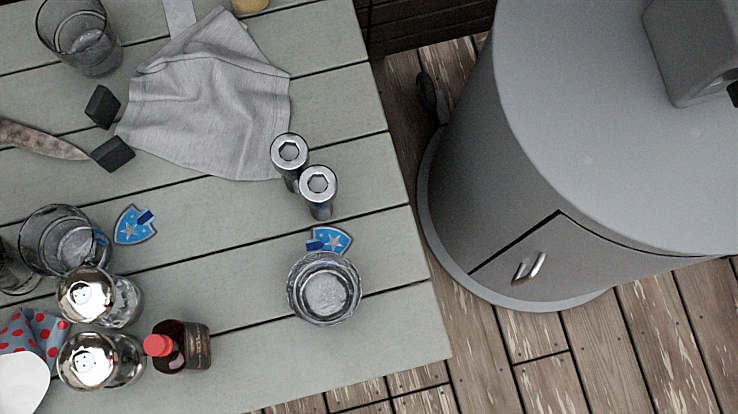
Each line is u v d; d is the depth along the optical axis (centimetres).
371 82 89.9
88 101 89.1
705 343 143.2
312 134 88.5
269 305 84.4
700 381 141.7
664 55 74.4
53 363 81.9
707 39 66.6
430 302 84.6
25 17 91.2
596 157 76.1
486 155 92.3
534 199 85.1
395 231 86.2
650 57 76.7
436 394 140.9
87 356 70.7
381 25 135.0
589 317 144.0
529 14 79.5
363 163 87.8
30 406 80.0
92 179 87.2
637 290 145.1
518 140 77.4
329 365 83.1
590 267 95.4
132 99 86.1
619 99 76.5
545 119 77.2
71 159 86.8
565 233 86.3
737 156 75.6
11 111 88.8
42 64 90.3
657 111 76.0
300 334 83.7
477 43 155.4
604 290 142.9
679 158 75.5
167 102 88.8
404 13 132.3
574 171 76.2
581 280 105.9
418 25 138.8
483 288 141.8
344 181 87.4
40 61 90.1
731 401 141.1
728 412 140.7
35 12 91.4
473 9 138.2
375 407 140.4
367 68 90.2
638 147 75.9
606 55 77.4
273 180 87.3
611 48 77.5
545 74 77.9
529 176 81.8
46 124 88.5
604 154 76.1
